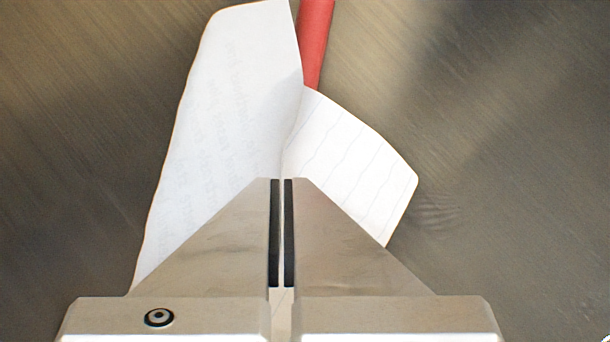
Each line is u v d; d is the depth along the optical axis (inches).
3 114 8.56
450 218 8.45
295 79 7.96
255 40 8.50
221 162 7.90
